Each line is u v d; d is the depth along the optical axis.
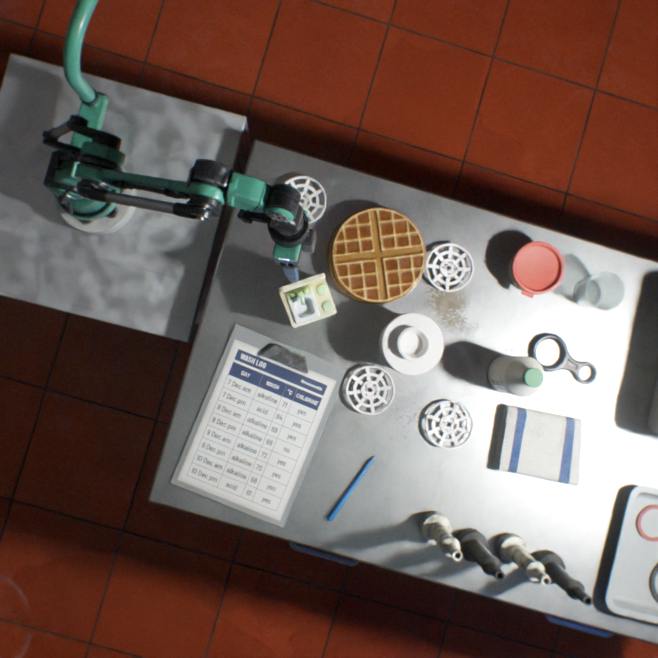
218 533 2.299
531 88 2.390
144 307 1.508
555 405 1.494
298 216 1.072
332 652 2.308
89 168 1.103
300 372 1.462
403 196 1.488
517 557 1.382
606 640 2.356
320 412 1.462
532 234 1.500
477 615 2.336
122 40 2.323
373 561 1.466
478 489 1.481
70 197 1.293
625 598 1.488
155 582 2.285
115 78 2.319
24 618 2.261
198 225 1.518
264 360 1.459
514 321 1.494
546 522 1.487
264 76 2.344
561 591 1.485
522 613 2.344
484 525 1.480
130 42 2.324
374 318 1.479
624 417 1.501
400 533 1.470
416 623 2.325
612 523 1.494
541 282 1.446
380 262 1.447
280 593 2.305
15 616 2.260
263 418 1.456
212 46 2.338
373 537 1.467
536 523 1.485
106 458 2.287
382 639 2.318
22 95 1.505
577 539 1.489
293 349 1.464
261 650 2.297
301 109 2.348
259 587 2.302
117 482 2.287
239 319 1.464
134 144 1.515
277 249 1.119
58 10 2.315
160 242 1.513
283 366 1.461
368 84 2.361
